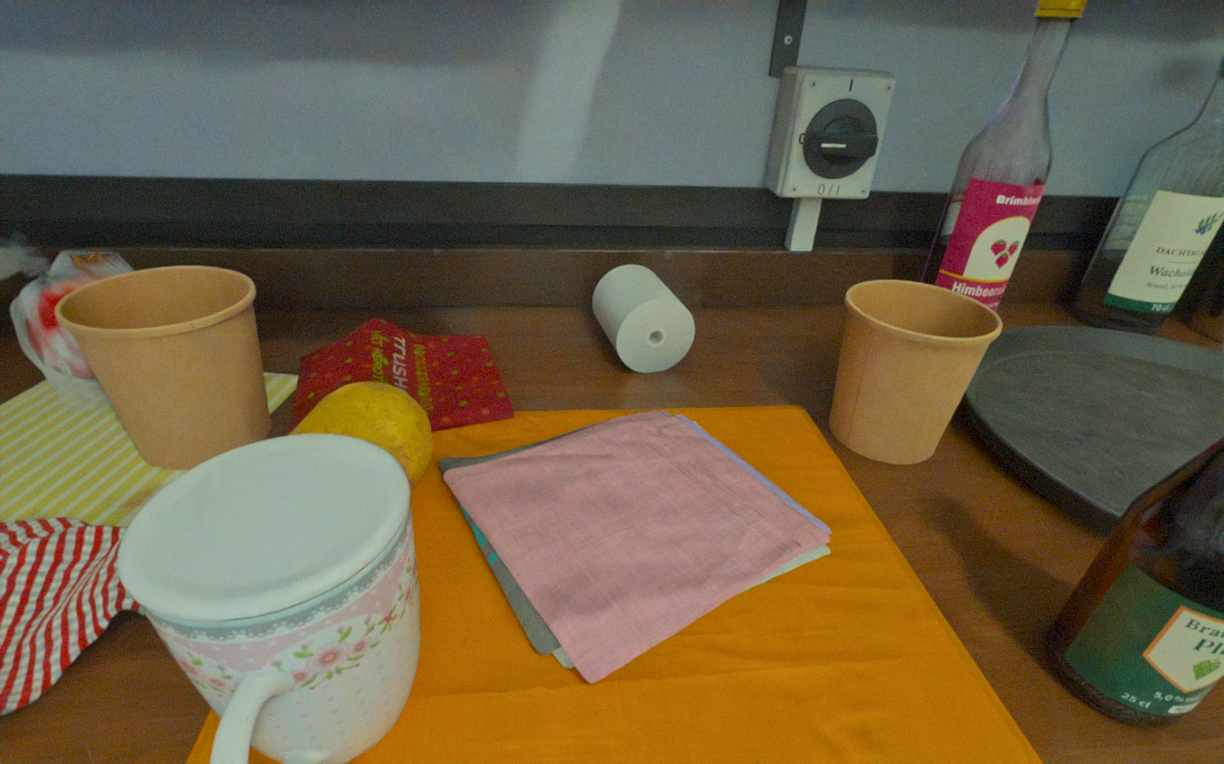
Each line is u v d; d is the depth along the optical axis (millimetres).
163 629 177
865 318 389
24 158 524
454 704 264
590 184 587
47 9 473
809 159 546
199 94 514
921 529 372
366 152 553
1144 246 590
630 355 509
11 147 519
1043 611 322
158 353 338
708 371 529
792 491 396
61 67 494
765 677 282
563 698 269
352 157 554
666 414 463
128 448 401
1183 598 234
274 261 575
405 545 211
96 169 535
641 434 413
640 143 576
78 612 278
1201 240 573
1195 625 235
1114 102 606
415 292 607
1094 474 420
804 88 518
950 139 607
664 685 276
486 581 322
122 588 282
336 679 199
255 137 536
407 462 338
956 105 590
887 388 398
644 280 522
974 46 564
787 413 476
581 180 588
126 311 389
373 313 598
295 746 212
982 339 368
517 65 530
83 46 488
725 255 624
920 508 389
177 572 178
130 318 392
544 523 337
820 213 626
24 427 414
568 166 580
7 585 291
